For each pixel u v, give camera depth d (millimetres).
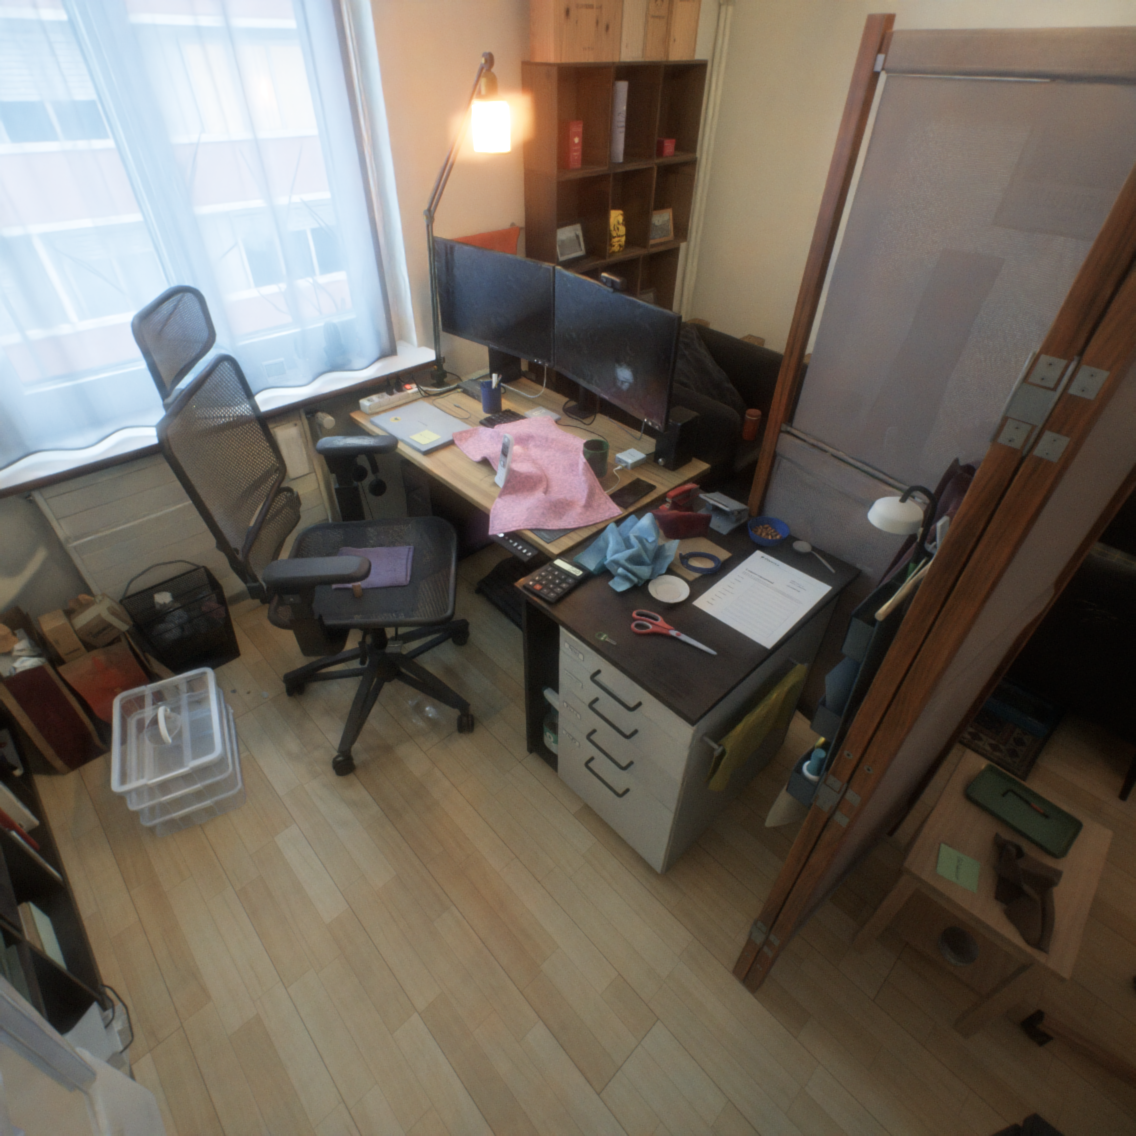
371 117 2120
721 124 3053
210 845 1825
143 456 1980
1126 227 520
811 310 1543
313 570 1499
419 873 1768
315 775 1998
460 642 2406
